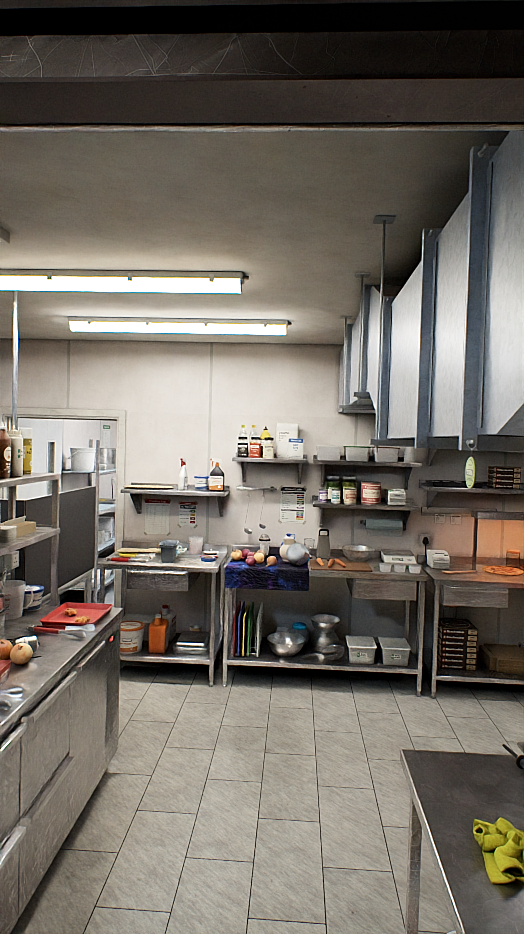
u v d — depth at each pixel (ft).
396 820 9.380
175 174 5.907
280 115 1.255
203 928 7.206
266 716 12.801
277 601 16.160
